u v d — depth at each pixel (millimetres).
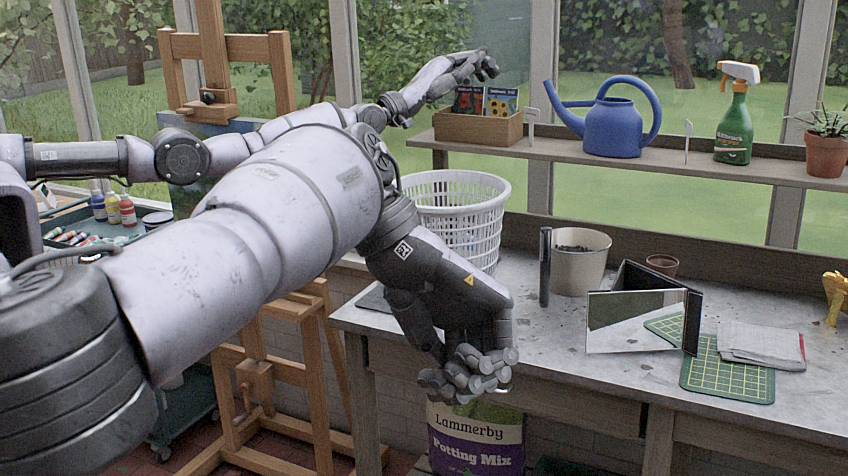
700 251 1828
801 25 1624
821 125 1460
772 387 1393
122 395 438
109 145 1518
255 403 2965
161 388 2779
